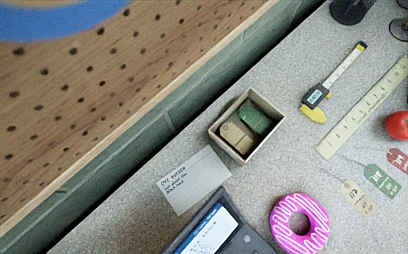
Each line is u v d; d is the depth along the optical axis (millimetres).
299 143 491
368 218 450
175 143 491
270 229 445
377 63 541
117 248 437
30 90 180
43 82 184
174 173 474
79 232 445
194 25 274
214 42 339
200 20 276
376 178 470
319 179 470
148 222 449
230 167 477
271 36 591
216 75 508
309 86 526
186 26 264
